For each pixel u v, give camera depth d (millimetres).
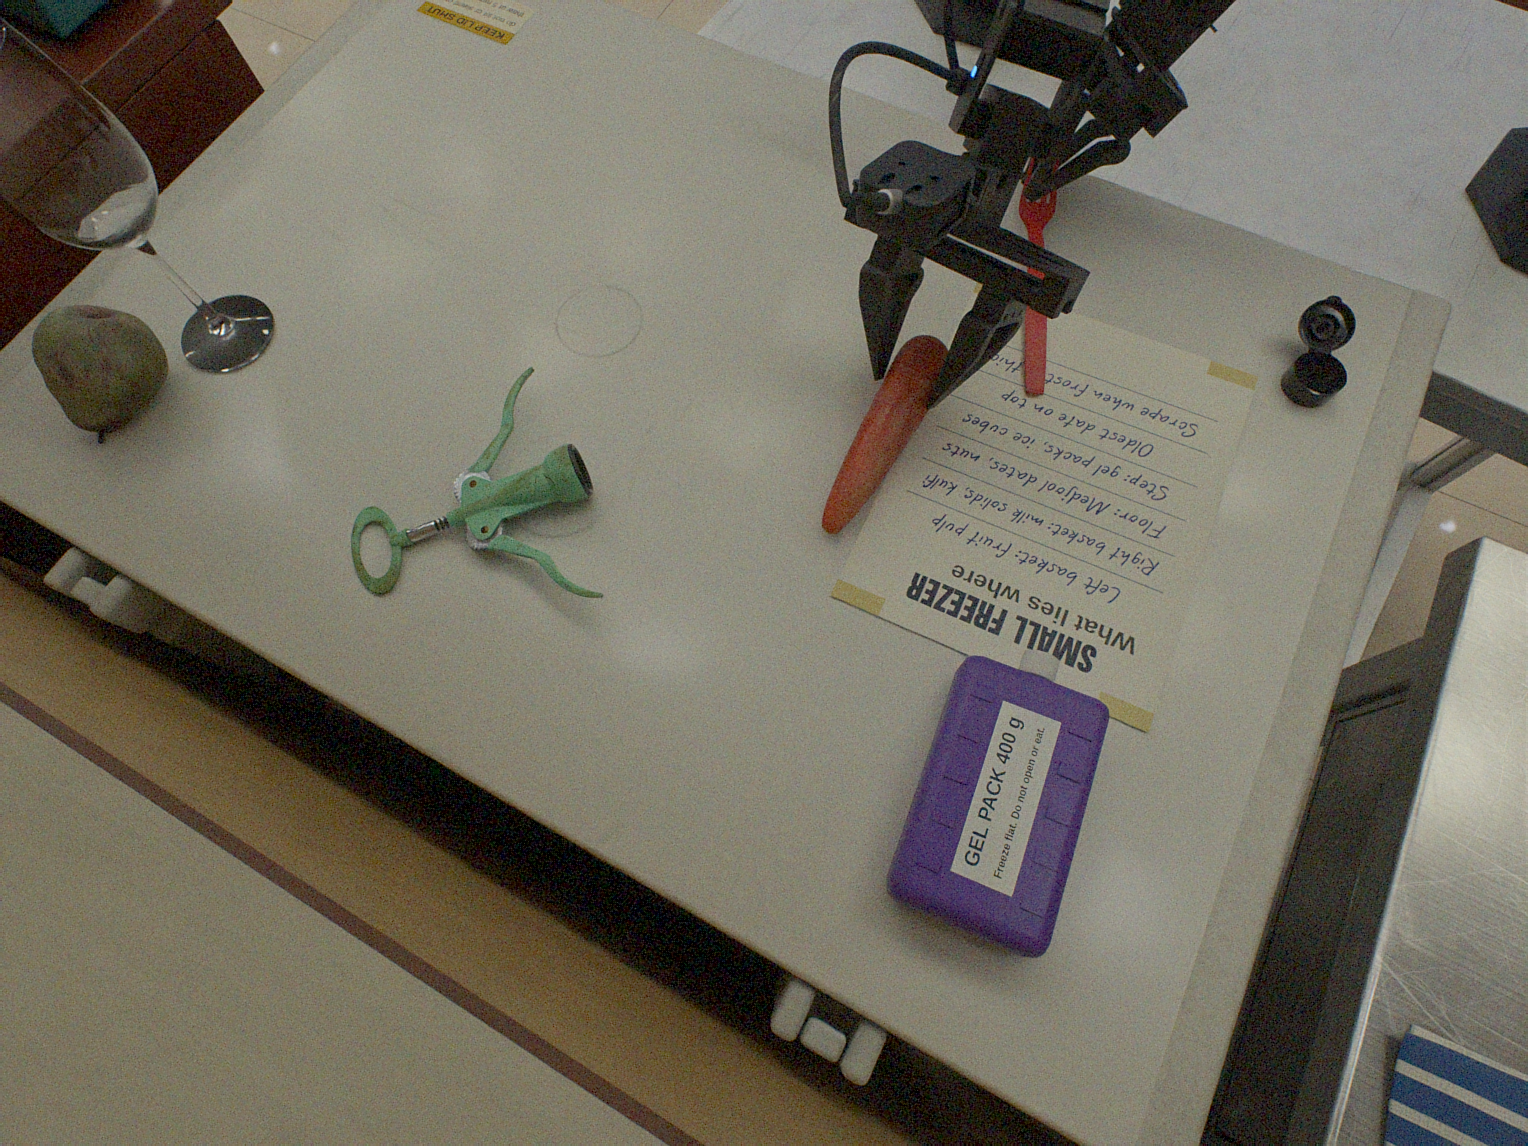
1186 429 574
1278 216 756
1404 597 1401
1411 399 578
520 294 634
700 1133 287
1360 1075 425
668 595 542
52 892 193
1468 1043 429
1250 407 580
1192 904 466
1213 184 772
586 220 659
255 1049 177
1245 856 473
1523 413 679
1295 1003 547
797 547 552
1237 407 579
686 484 571
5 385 616
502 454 583
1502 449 716
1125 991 451
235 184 683
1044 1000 451
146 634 799
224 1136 143
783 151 679
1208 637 521
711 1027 483
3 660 381
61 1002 154
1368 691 629
